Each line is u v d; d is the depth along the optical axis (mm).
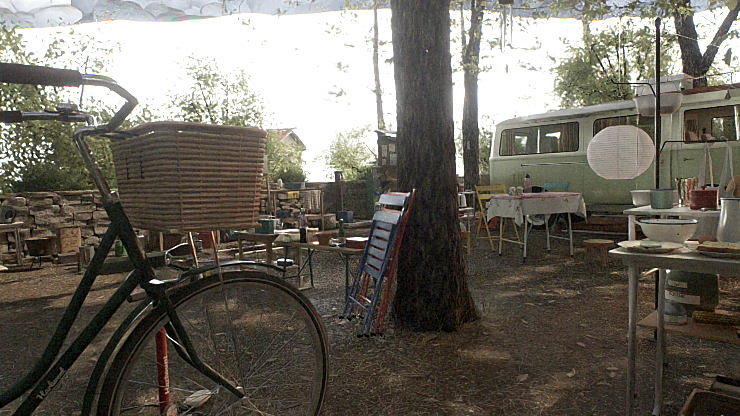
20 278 5205
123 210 1143
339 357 2568
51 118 1255
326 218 9147
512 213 5053
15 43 7992
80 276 5205
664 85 6676
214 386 2247
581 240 6611
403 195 2956
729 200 1549
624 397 2002
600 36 12572
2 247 6128
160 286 1169
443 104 2921
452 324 2934
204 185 1101
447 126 2942
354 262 5502
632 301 1564
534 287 3989
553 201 5041
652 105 2710
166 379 1740
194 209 1093
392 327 3057
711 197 1835
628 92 13477
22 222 5968
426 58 2882
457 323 2957
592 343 2640
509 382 2185
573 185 7388
